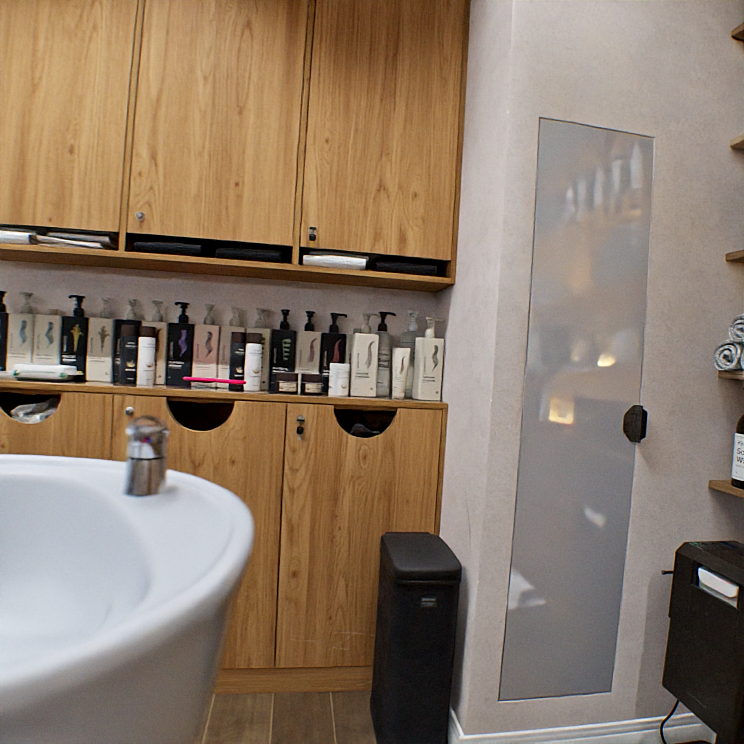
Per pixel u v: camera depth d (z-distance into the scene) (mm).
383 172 1567
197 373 1656
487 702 1296
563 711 1332
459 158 1602
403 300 1821
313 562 1573
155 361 1633
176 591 361
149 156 1461
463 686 1324
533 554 1299
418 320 1832
